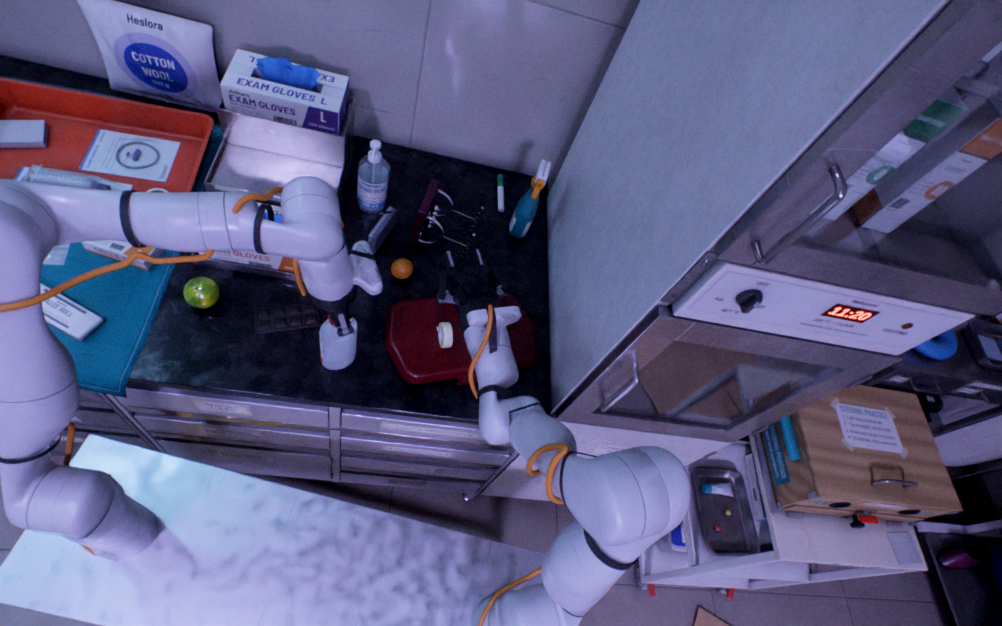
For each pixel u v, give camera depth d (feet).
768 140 1.943
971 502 8.053
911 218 2.625
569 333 3.736
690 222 2.385
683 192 2.489
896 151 2.091
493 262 4.388
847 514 4.205
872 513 4.171
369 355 3.686
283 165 3.934
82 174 3.772
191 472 3.536
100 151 3.901
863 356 2.846
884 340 2.697
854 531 4.256
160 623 3.106
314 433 4.251
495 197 4.764
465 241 4.420
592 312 3.373
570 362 3.623
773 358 3.624
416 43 3.959
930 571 7.288
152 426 4.148
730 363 4.064
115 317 3.351
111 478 2.631
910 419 4.370
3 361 1.920
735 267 2.214
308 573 3.427
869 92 1.550
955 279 2.258
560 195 4.510
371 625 3.377
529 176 5.020
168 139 4.116
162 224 1.918
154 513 3.367
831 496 3.786
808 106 1.769
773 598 6.497
